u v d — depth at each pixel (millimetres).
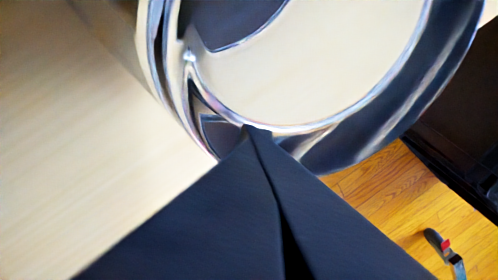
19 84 142
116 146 166
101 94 154
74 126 156
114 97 157
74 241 178
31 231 168
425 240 1908
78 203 171
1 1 129
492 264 2286
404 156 1583
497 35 1197
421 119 1204
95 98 154
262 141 64
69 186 166
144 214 186
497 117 1112
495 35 1200
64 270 182
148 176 178
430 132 1191
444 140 1161
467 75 1198
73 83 148
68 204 169
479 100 1154
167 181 183
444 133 1169
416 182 1685
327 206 51
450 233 1966
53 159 158
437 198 1794
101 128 160
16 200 160
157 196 184
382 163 1552
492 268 2308
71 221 173
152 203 185
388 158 1552
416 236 1864
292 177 56
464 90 1186
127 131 165
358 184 1552
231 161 56
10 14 132
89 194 171
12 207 160
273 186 53
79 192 168
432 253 1984
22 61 139
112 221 181
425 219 1831
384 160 1548
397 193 1669
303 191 53
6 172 153
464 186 1292
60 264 180
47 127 152
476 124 1133
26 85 143
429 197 1768
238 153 58
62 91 148
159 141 172
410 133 1211
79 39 143
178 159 180
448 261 1794
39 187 161
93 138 161
